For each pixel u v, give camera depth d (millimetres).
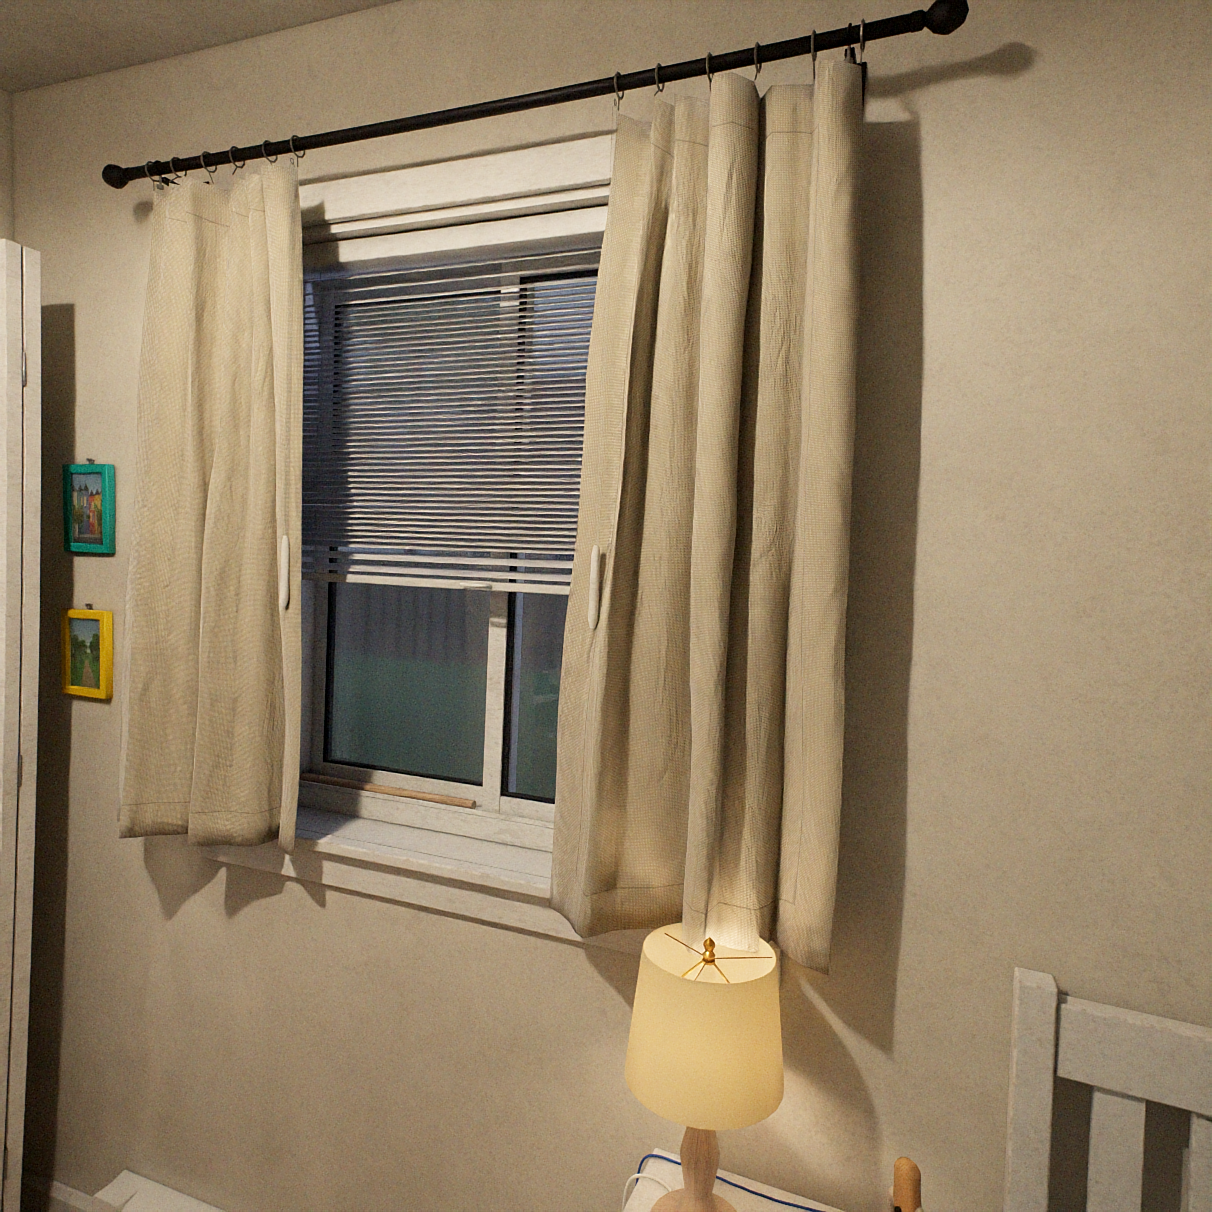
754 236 1120
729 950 1169
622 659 1168
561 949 1339
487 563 1427
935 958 1124
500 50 1339
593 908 1155
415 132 1403
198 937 1640
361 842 1475
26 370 1543
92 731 1740
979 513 1089
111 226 1678
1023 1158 1032
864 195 1134
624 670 1173
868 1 1127
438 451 1475
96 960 1750
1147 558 1021
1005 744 1085
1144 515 1021
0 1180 1601
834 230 1038
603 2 1270
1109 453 1033
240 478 1453
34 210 1760
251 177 1399
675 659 1165
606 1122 1316
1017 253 1066
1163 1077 981
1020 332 1066
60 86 1718
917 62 1106
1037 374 1060
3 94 1759
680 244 1116
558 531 1380
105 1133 1748
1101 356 1034
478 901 1380
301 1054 1548
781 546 1116
